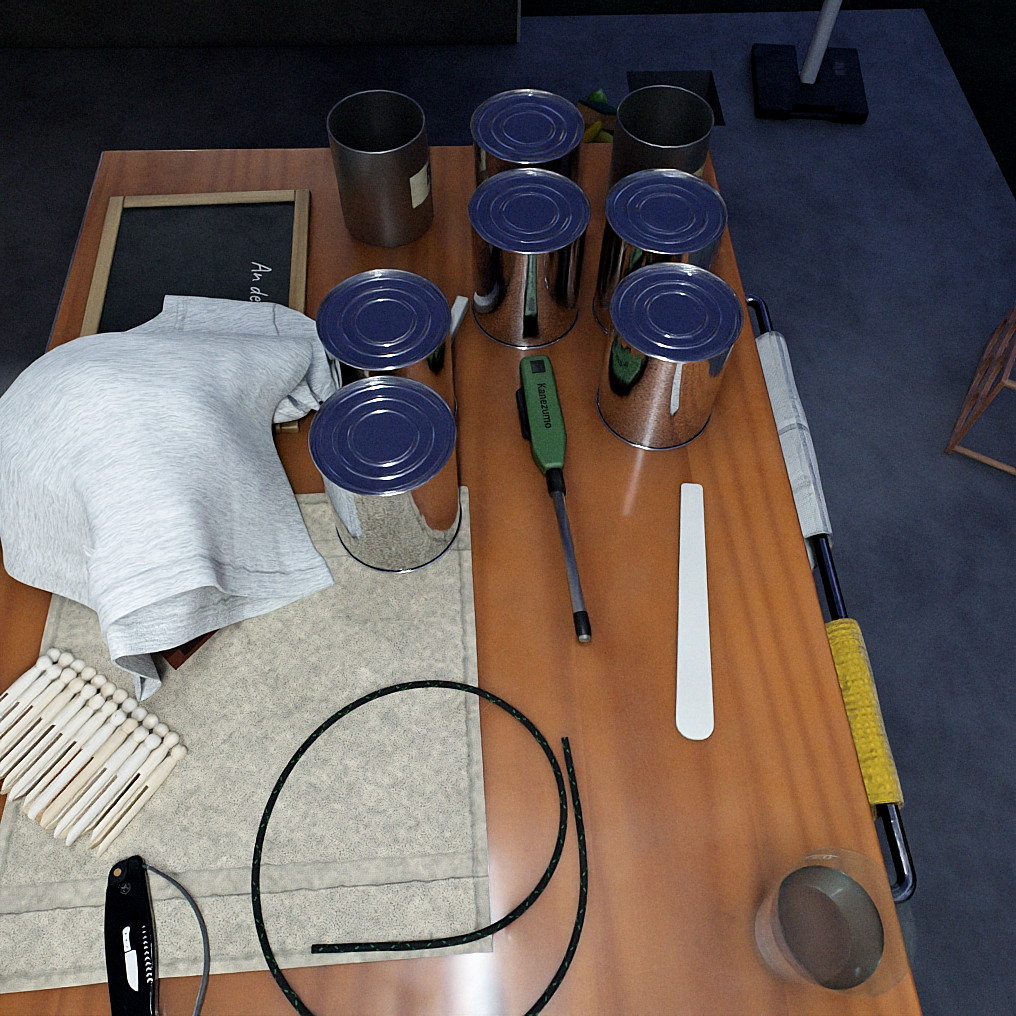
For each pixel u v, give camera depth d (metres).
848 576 1.760
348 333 0.674
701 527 0.719
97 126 2.431
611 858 0.592
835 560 1.778
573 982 0.555
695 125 0.856
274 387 0.688
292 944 0.562
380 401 0.638
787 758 0.628
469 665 0.658
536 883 0.584
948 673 1.660
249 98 2.504
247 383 0.651
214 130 2.431
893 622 1.711
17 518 0.582
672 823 0.604
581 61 2.612
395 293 0.696
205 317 0.806
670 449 0.760
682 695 0.647
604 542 0.715
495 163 0.784
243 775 0.615
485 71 2.582
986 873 1.483
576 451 0.760
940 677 1.655
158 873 0.574
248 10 2.530
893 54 2.644
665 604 0.687
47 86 2.515
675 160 0.808
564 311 0.794
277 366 0.681
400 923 0.569
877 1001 0.552
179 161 0.943
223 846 0.591
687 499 0.733
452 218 0.905
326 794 0.609
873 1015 0.549
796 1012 0.549
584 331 0.829
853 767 0.625
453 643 0.666
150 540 0.533
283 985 0.547
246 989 0.551
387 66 2.588
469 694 0.646
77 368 0.562
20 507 0.575
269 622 0.673
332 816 0.602
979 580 1.759
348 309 0.687
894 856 0.679
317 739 0.628
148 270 0.853
